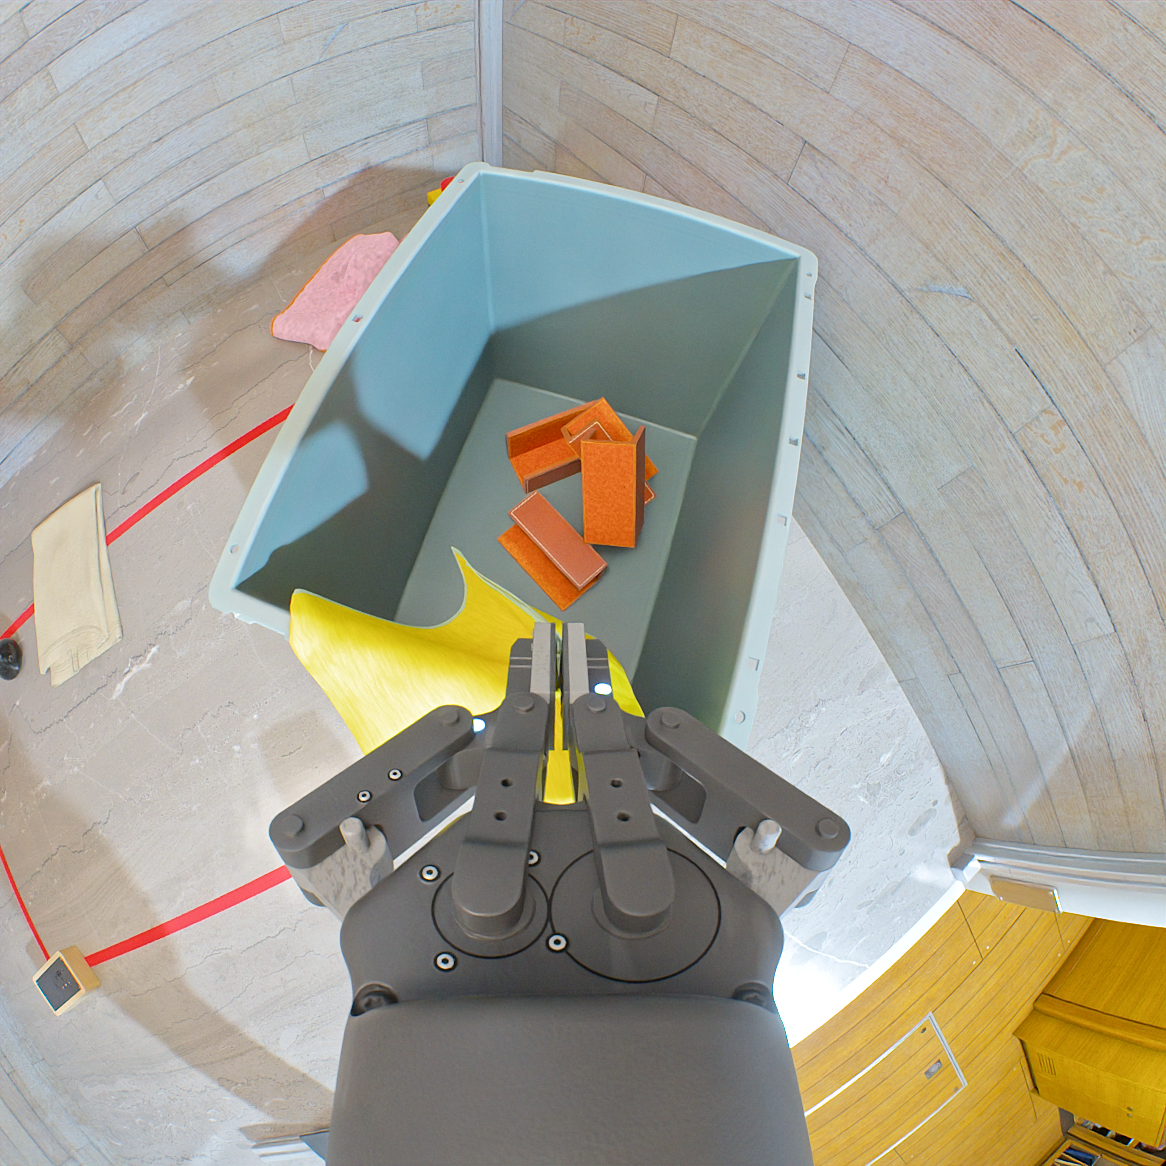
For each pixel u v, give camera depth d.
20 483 0.579
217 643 0.555
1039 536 0.328
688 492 0.603
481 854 0.090
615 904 0.082
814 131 0.298
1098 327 0.199
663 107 0.403
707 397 0.573
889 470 0.461
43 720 0.495
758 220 0.418
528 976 0.076
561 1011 0.051
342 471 0.358
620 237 0.405
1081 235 0.173
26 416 0.531
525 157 0.666
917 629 0.528
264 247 0.646
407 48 0.460
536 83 0.518
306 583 0.353
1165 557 0.214
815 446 0.542
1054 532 0.312
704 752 0.125
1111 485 0.244
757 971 0.076
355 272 0.643
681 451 0.644
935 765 0.577
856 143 0.276
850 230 0.341
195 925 0.458
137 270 0.514
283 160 0.529
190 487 0.601
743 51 0.283
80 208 0.359
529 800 0.105
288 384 0.648
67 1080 0.298
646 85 0.395
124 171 0.368
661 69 0.364
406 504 0.505
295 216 0.632
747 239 0.367
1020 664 0.399
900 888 0.533
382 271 0.327
